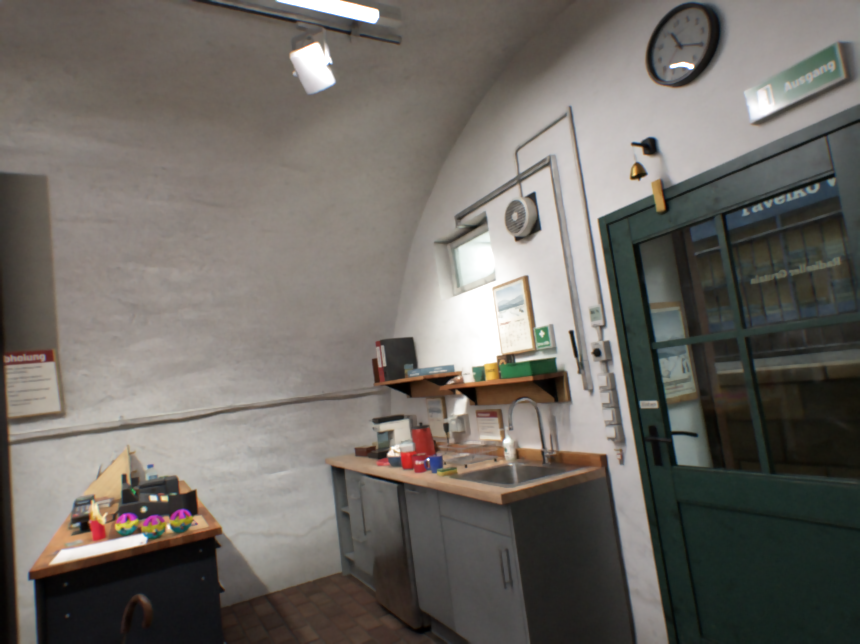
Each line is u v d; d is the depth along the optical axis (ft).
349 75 9.085
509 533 7.332
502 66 9.670
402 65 9.120
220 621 6.799
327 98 9.379
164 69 8.064
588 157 8.171
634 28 7.316
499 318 10.213
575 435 8.803
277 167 10.412
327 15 7.813
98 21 7.173
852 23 5.194
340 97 9.448
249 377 12.978
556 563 7.490
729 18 6.202
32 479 11.156
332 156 10.585
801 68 5.503
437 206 12.138
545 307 9.228
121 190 9.616
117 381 11.582
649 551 7.671
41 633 5.951
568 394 8.796
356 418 14.612
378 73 9.211
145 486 9.200
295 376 13.531
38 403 10.859
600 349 8.021
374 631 10.339
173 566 6.649
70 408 11.315
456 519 8.546
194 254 11.063
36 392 10.777
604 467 8.172
